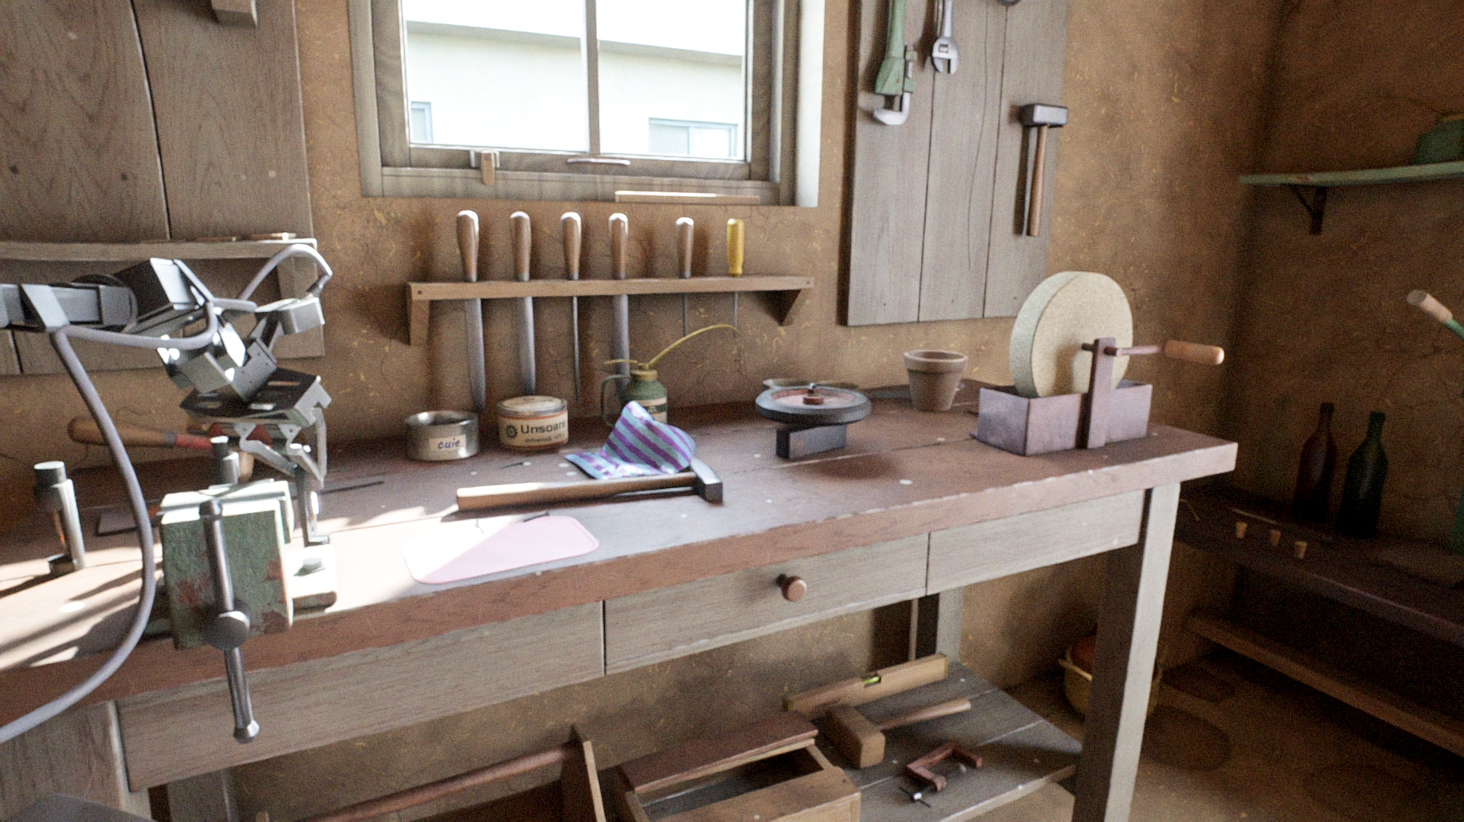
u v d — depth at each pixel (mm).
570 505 970
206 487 1022
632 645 920
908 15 1547
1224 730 1941
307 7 1125
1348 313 2002
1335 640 2101
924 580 1111
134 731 706
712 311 1510
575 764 1194
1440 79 1825
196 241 1071
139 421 1135
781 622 1012
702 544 866
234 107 1093
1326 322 2050
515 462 1141
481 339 1281
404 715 816
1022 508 1083
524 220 1263
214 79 1076
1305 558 1796
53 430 1093
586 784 1154
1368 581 1680
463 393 1335
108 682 638
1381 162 1913
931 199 1662
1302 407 2124
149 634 654
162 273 596
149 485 1026
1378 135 1914
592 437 1276
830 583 1035
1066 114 1717
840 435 1225
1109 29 1818
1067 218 1878
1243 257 2216
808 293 1521
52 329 489
